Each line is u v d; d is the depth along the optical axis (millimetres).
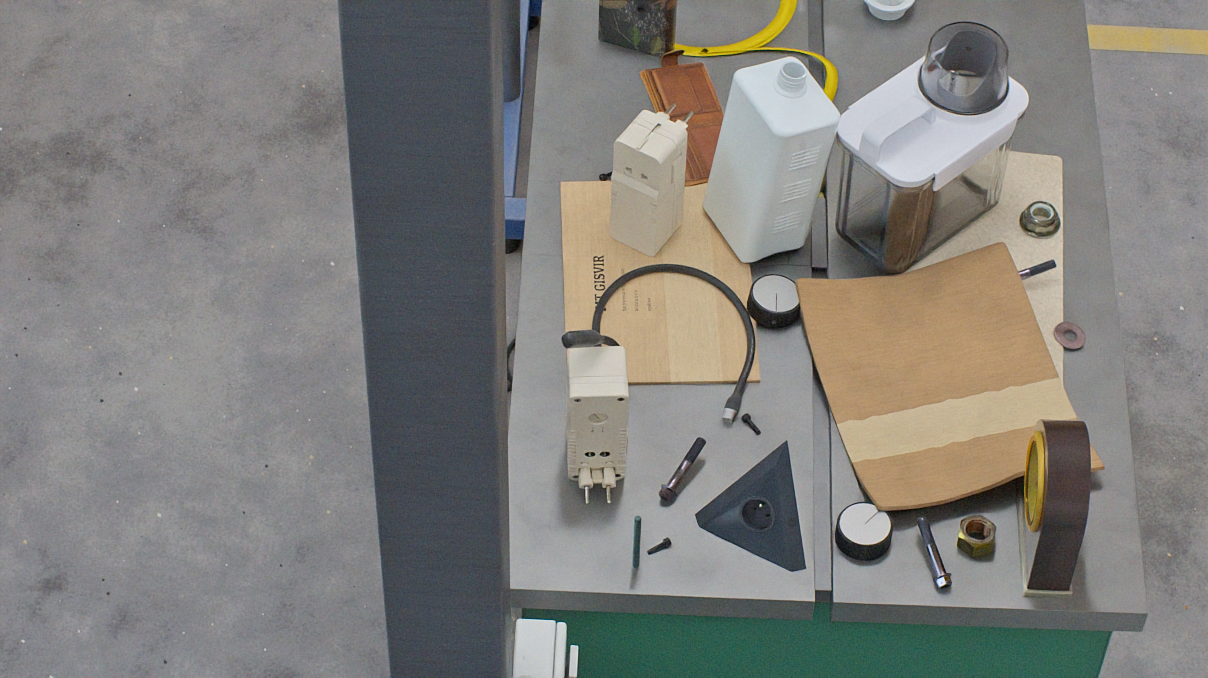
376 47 1613
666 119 2560
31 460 3388
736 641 2475
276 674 3196
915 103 2520
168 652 3212
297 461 3395
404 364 1842
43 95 3791
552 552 2414
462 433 1898
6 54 3842
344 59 1622
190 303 3554
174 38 3866
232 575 3284
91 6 3906
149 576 3281
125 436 3415
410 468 1932
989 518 2445
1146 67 3861
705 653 2492
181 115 3770
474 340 1819
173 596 3263
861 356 2550
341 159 3721
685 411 2517
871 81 2791
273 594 3268
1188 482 3395
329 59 3843
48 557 3295
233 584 3276
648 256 2630
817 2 2882
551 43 2819
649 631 2468
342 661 3209
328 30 3880
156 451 3401
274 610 3253
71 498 3352
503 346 1910
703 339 2566
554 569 2403
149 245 3617
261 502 3354
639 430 2502
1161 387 3491
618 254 2631
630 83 2784
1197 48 3887
